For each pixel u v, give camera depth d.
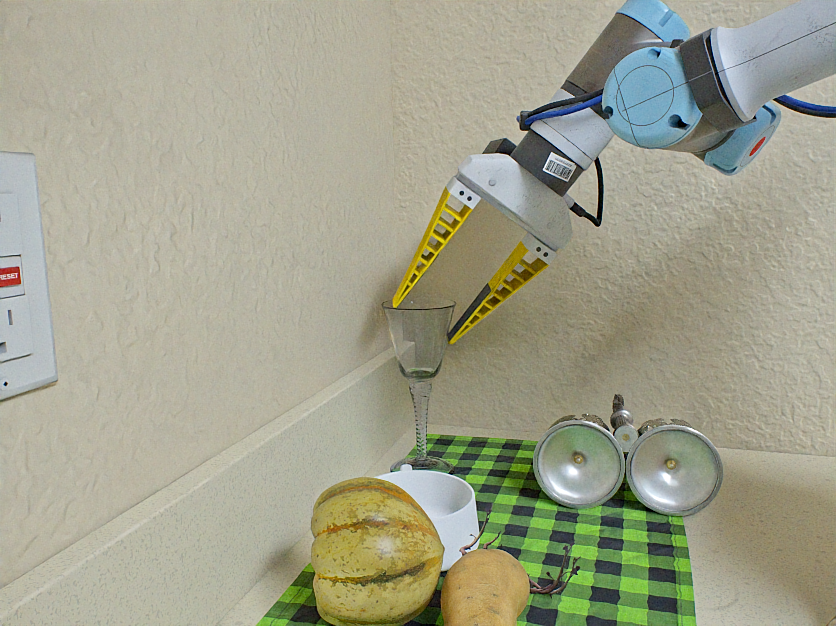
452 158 0.813
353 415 0.684
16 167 0.328
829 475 0.695
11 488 0.337
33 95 0.342
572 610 0.476
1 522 0.333
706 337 0.763
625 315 0.784
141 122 0.416
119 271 0.403
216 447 0.501
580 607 0.479
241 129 0.519
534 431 0.836
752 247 0.735
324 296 0.664
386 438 0.776
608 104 0.465
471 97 0.796
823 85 0.693
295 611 0.481
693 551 0.554
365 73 0.743
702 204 0.743
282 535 0.553
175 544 0.424
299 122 0.606
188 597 0.438
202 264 0.478
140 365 0.422
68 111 0.363
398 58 0.813
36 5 0.343
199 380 0.479
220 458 0.489
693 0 0.715
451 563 0.524
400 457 0.762
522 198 0.623
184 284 0.460
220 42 0.490
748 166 0.724
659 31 0.565
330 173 0.668
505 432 0.836
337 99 0.678
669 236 0.757
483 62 0.786
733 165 0.546
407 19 0.803
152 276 0.430
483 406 0.850
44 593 0.330
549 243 0.652
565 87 0.600
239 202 0.520
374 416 0.738
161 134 0.434
